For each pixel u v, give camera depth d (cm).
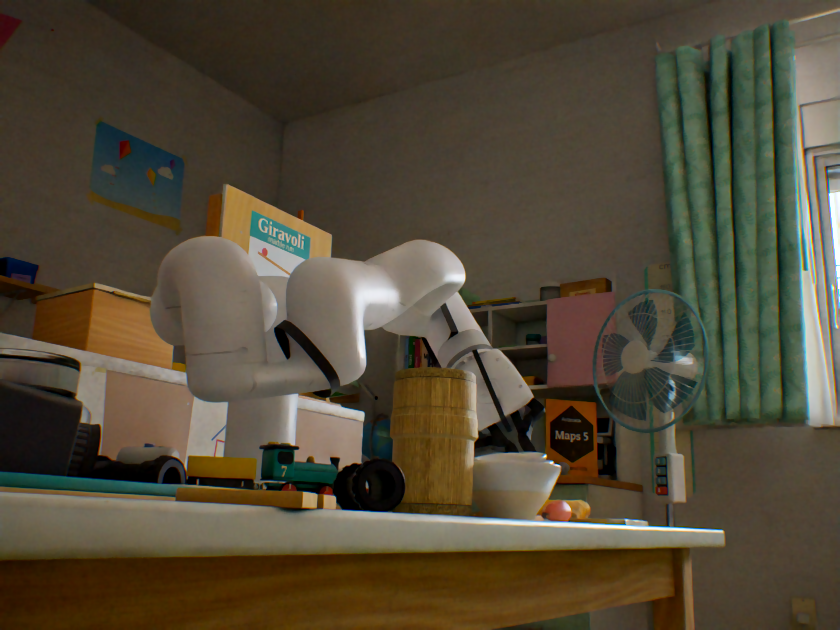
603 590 94.0
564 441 294.1
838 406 296.1
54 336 139.5
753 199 280.7
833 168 322.8
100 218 358.5
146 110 386.5
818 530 284.2
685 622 115.6
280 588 49.9
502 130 390.4
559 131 373.8
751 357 268.1
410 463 80.6
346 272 92.8
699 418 271.9
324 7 362.4
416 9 361.5
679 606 116.3
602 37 372.9
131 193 373.6
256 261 169.7
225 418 146.0
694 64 304.6
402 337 365.1
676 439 315.9
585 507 126.6
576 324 318.5
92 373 124.1
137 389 130.8
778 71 284.9
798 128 298.0
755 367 267.5
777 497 293.2
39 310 144.2
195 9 367.2
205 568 45.2
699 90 302.1
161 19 375.5
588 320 316.2
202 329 86.1
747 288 273.8
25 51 336.3
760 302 272.1
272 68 413.1
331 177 441.8
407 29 376.3
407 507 79.8
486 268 378.0
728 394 268.6
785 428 296.8
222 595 46.0
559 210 364.8
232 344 86.1
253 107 449.7
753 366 267.5
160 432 133.7
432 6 359.0
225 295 86.1
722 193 284.6
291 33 382.7
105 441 124.8
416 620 61.8
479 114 399.5
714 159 290.1
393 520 51.5
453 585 66.7
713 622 295.1
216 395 86.3
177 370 152.1
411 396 82.1
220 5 363.6
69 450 64.1
